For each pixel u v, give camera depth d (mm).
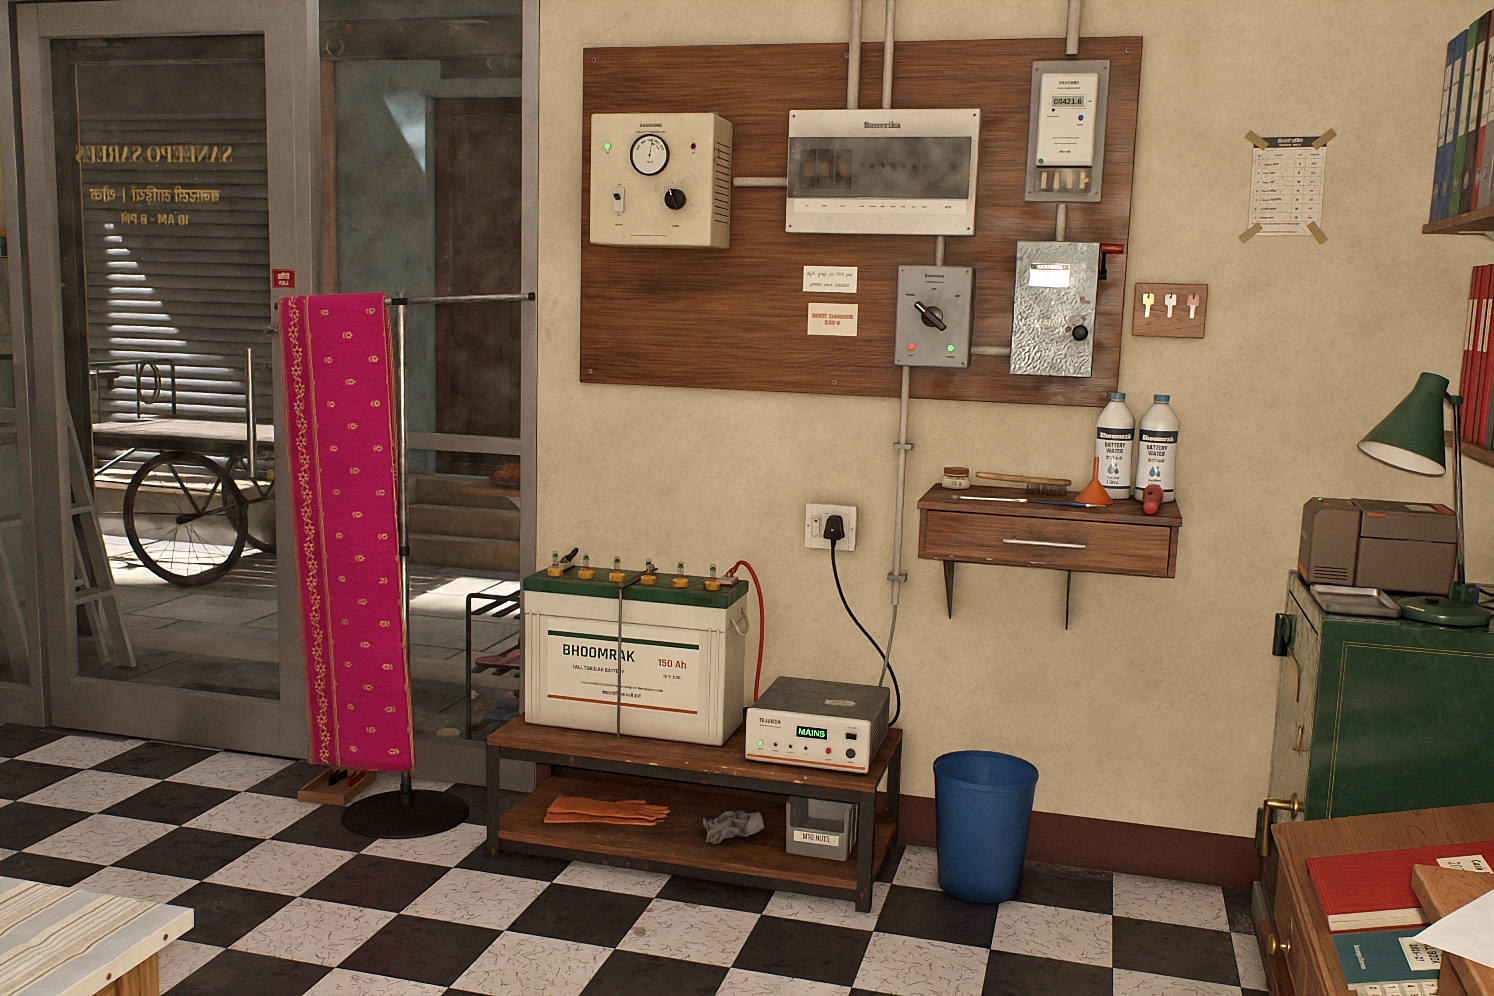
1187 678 3114
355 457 3319
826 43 3115
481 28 4349
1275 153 2909
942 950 2805
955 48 3040
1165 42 2939
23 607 4308
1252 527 3030
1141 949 2836
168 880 3026
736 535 3358
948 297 3036
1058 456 3122
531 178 3374
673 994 2596
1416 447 2294
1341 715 2426
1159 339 3027
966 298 3026
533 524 3504
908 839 3347
